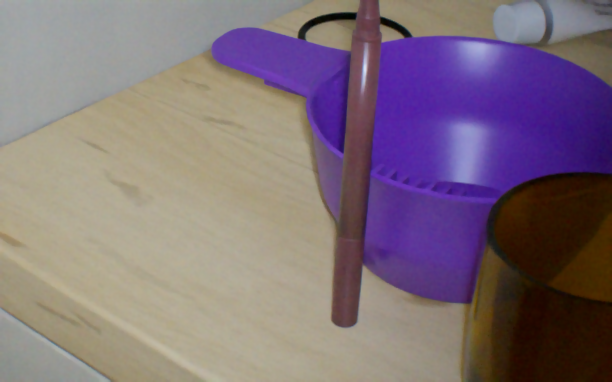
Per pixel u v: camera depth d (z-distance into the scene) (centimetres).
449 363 57.1
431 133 67.1
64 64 71.7
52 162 69.1
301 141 70.8
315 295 60.7
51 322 62.5
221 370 56.7
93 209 65.9
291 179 68.1
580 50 78.9
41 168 68.6
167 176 68.2
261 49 65.3
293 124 72.2
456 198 55.3
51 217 65.3
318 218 65.4
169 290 61.0
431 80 66.6
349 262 57.5
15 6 68.2
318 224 65.0
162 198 66.7
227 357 57.4
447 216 56.0
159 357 58.1
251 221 65.2
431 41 66.1
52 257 62.8
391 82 66.1
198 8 77.3
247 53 64.9
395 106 66.5
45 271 62.0
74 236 64.1
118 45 73.9
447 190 55.9
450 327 59.0
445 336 58.5
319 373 56.6
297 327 59.0
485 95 66.6
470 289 58.8
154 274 61.9
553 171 65.0
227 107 73.5
